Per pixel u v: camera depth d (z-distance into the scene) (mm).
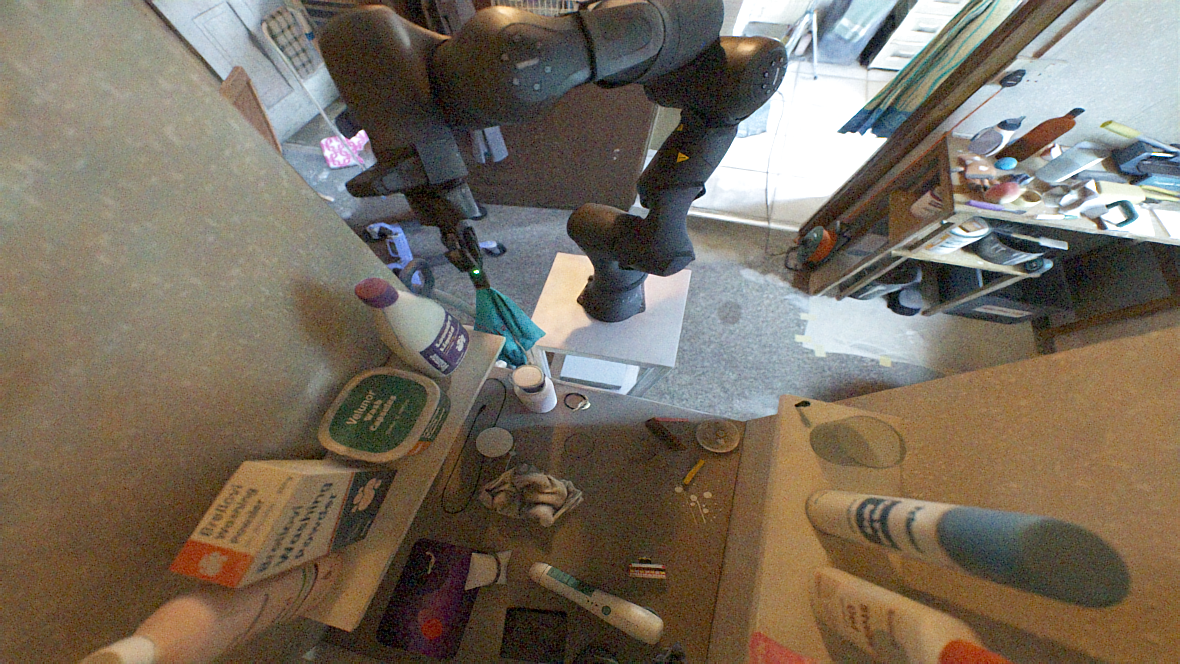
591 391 904
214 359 320
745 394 1791
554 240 2259
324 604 429
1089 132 1380
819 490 412
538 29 322
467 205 449
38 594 261
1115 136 1372
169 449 310
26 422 225
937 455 387
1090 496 265
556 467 825
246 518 306
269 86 2508
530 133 1832
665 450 837
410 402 455
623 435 854
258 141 292
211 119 259
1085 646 242
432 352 468
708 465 821
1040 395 317
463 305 1083
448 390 547
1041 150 1419
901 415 450
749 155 2586
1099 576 206
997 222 1634
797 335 1930
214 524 304
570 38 344
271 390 387
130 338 259
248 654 503
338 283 423
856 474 421
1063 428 294
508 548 754
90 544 280
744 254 2184
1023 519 225
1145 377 260
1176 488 229
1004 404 342
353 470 399
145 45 217
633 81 472
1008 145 1420
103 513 281
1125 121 1322
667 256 663
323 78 2819
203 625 280
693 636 683
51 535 256
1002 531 225
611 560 741
